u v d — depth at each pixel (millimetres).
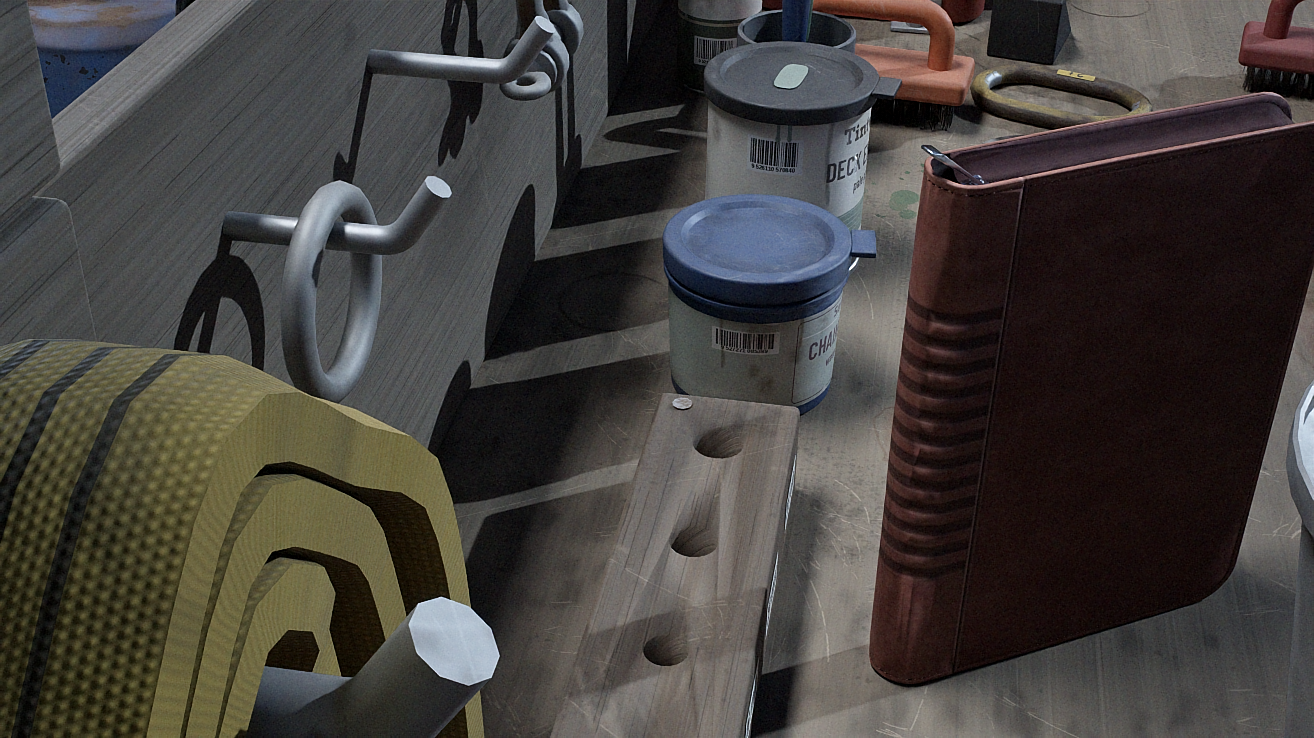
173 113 504
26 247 325
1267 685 708
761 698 697
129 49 989
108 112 473
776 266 837
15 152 317
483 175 876
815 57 996
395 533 328
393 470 307
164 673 220
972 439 640
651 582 683
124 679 217
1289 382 913
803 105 927
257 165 573
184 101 511
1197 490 711
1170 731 684
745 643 652
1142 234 618
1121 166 597
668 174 1128
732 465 754
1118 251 618
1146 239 621
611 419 874
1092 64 1305
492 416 875
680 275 839
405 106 731
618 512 805
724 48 1221
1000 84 1265
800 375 860
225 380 244
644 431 865
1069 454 666
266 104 575
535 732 679
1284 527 802
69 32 983
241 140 557
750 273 824
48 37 983
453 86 802
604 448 851
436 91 775
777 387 858
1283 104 654
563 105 1055
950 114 1184
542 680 705
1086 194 597
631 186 1112
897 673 701
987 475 653
